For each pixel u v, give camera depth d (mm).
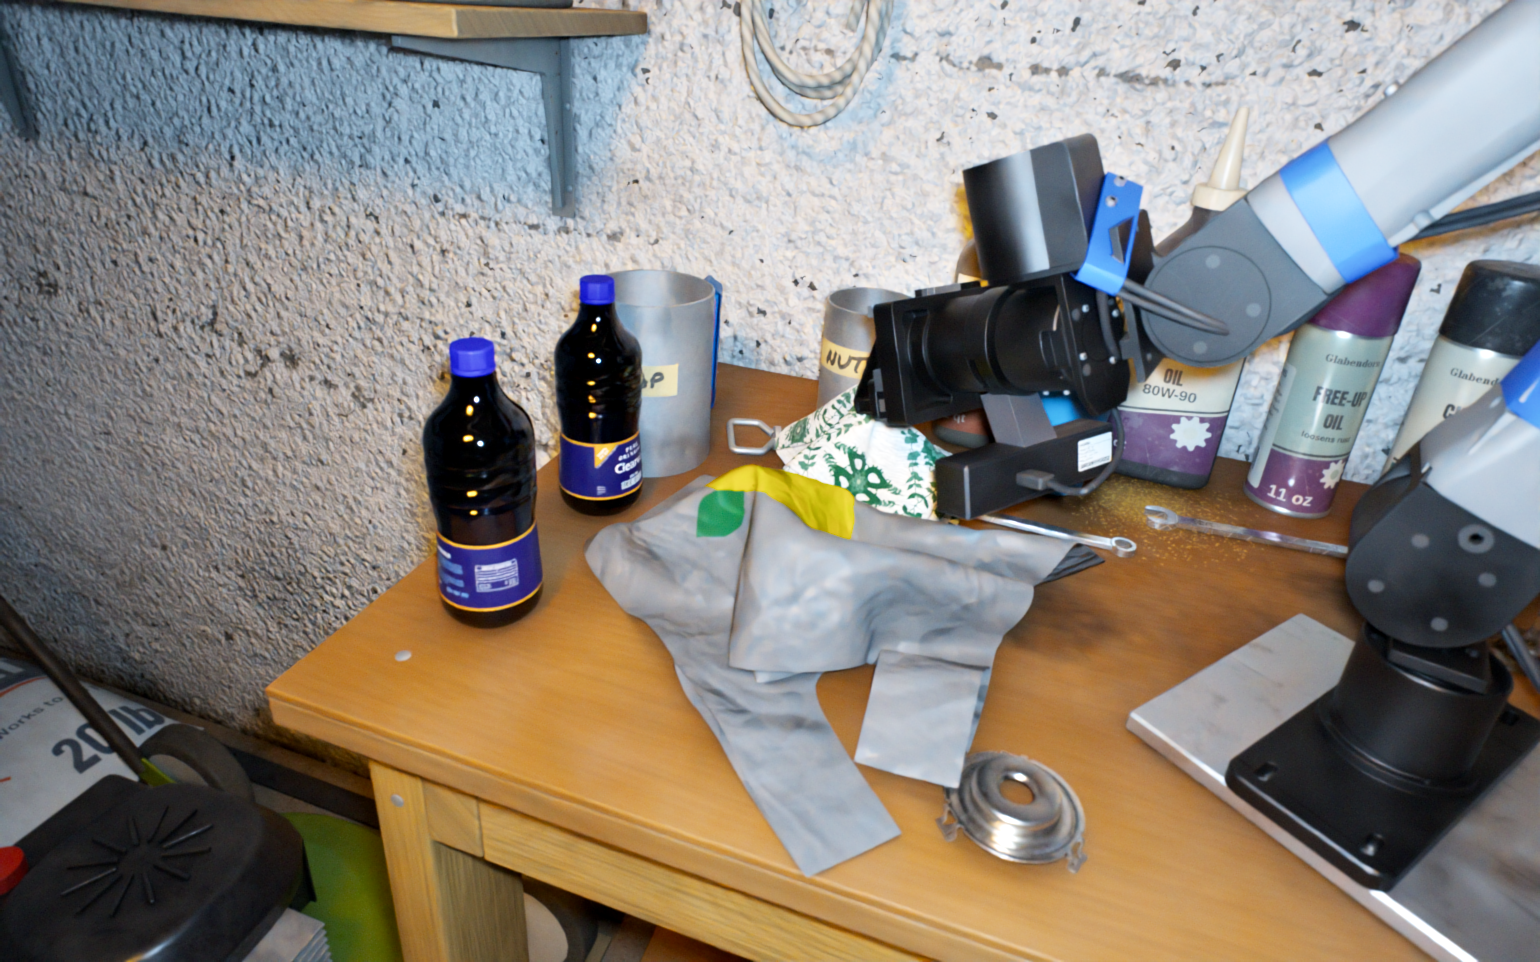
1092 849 416
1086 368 459
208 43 1028
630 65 878
